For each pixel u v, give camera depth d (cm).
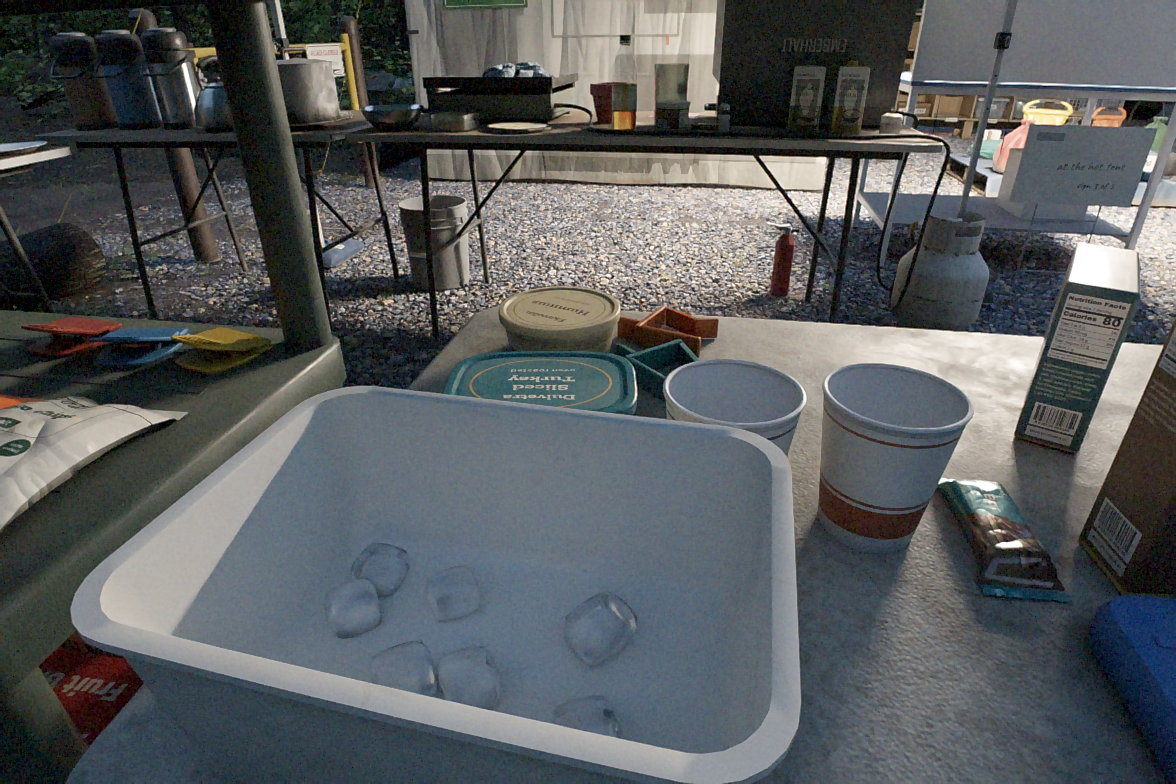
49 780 36.3
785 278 281.5
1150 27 253.1
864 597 35.6
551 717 29.1
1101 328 43.2
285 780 25.0
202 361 57.1
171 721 29.3
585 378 49.3
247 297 295.1
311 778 24.2
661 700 29.8
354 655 32.1
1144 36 254.9
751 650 24.6
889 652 32.4
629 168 489.9
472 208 438.9
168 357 58.9
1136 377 58.0
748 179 478.0
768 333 67.2
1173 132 269.5
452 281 297.4
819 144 188.4
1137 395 55.1
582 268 322.7
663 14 436.0
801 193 471.3
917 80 278.2
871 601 35.4
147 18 287.6
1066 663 31.5
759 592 25.4
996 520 38.6
